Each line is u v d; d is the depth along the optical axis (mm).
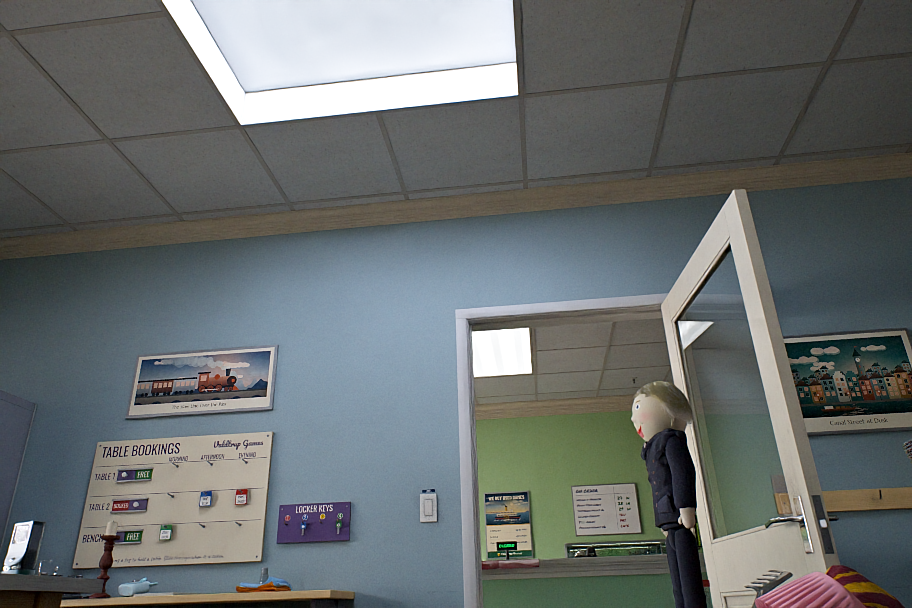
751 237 2156
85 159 3055
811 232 3161
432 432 2984
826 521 1785
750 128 2991
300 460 3005
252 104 2915
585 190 3355
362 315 3271
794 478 1887
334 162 3126
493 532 6432
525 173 3248
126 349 3355
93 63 2530
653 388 851
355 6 2552
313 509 2886
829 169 3239
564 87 2721
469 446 2926
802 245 3139
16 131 2867
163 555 2881
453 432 2972
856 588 545
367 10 2571
